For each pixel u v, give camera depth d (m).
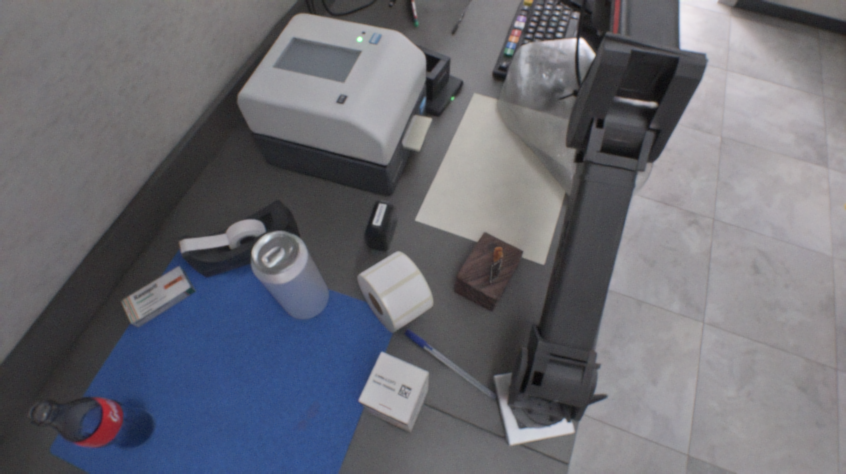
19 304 0.544
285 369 0.600
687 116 1.990
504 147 0.780
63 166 0.542
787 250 1.667
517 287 0.656
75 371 0.604
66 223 0.571
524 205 0.723
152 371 0.599
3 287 0.518
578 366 0.455
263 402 0.580
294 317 0.634
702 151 1.895
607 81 0.386
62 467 0.546
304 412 0.573
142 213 0.665
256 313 0.637
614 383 1.447
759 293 1.587
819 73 2.119
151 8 0.584
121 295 0.656
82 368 0.605
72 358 0.612
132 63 0.585
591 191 0.432
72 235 0.585
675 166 1.858
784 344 1.497
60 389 0.592
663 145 0.416
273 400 0.581
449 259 0.679
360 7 0.960
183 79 0.677
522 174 0.752
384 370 0.478
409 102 0.671
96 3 0.513
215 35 0.708
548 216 0.713
